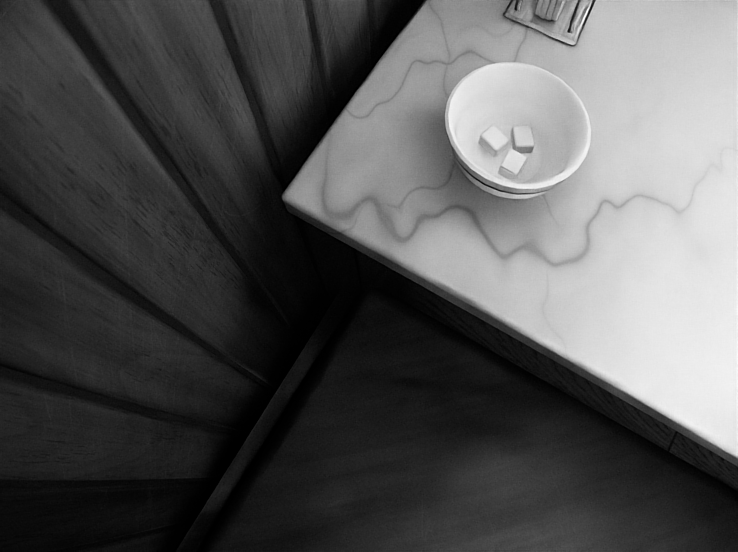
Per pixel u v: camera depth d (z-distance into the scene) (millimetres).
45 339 276
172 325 405
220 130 331
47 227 242
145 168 285
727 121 407
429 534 591
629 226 386
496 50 431
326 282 711
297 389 677
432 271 384
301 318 692
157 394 433
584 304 373
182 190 331
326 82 427
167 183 310
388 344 651
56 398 309
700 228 383
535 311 373
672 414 350
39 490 335
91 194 257
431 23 441
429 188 401
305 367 683
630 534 577
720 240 380
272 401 674
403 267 390
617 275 377
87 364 324
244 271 474
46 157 219
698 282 373
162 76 259
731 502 577
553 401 623
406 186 402
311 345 690
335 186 405
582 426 614
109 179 264
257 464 627
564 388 1090
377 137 414
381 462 615
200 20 261
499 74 373
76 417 339
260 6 298
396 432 623
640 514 582
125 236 299
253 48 315
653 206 390
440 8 445
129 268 318
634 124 408
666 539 572
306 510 604
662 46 428
